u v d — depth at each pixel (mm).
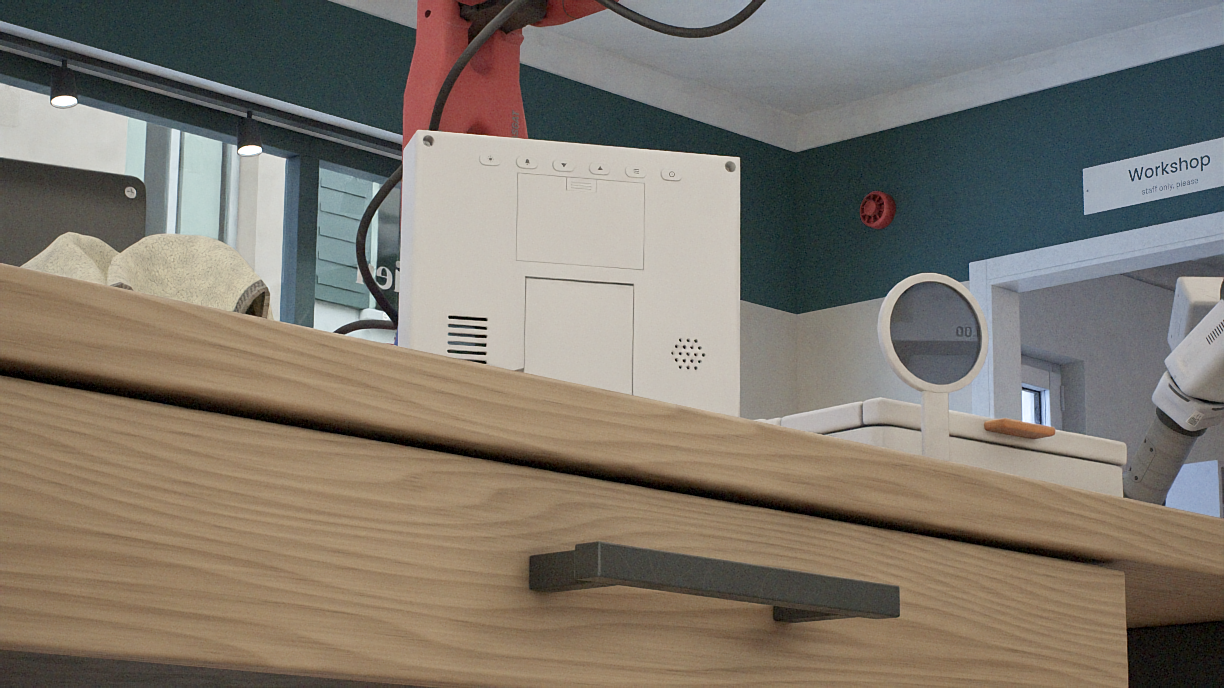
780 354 6985
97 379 758
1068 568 1110
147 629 760
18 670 846
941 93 6772
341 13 6005
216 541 783
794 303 7060
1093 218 6416
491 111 1209
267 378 796
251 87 5776
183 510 776
